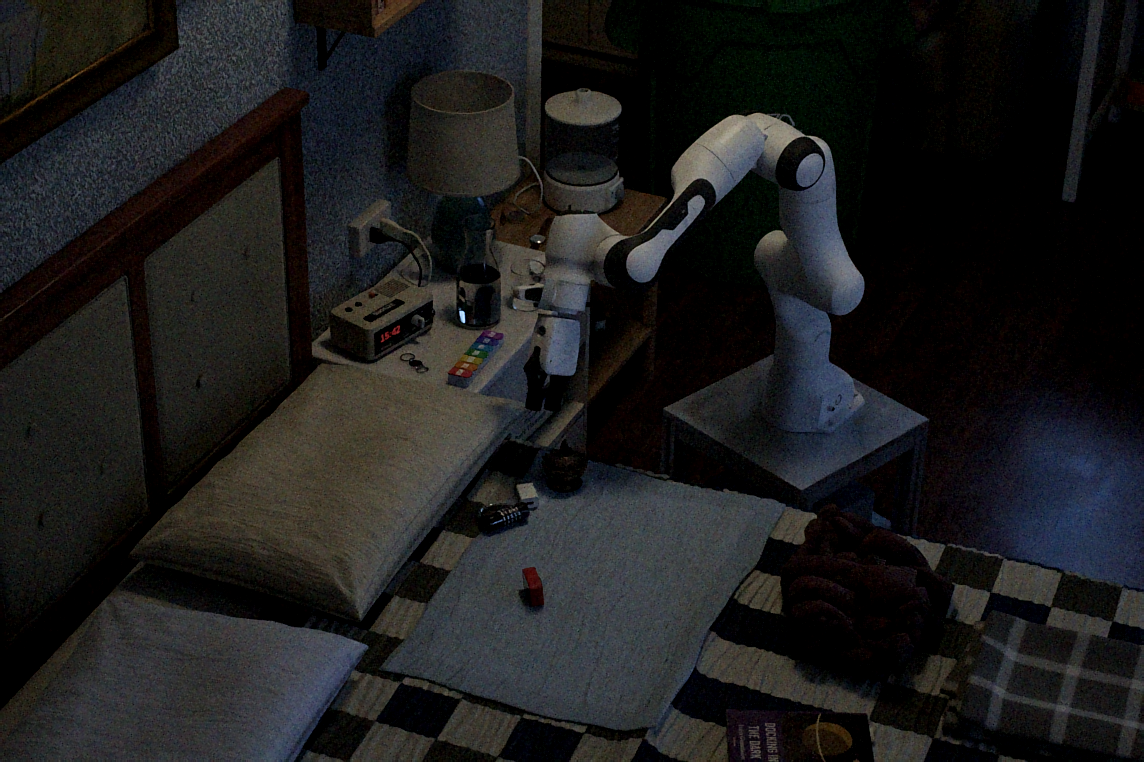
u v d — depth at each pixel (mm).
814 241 4275
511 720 3529
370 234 4570
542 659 3657
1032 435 5302
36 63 3399
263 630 3512
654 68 5693
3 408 3497
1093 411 5397
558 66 7054
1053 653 3631
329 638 3537
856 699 3590
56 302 3566
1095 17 6017
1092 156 6594
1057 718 3483
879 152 6580
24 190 3476
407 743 3477
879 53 5692
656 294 5356
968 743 3503
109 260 3680
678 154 5745
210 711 3340
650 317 5375
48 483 3671
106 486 3831
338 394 4099
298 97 4113
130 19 3606
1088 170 6514
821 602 3632
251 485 3854
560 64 7068
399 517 3789
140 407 3888
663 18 5566
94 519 3821
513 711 3551
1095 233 6180
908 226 6188
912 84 6156
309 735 3424
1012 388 5479
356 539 3723
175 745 3269
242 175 4017
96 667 3430
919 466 4609
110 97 3633
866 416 4562
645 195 5227
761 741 3467
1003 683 3559
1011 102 6235
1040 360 5595
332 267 4518
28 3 3342
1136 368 5572
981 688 3520
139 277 3777
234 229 4032
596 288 5855
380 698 3567
